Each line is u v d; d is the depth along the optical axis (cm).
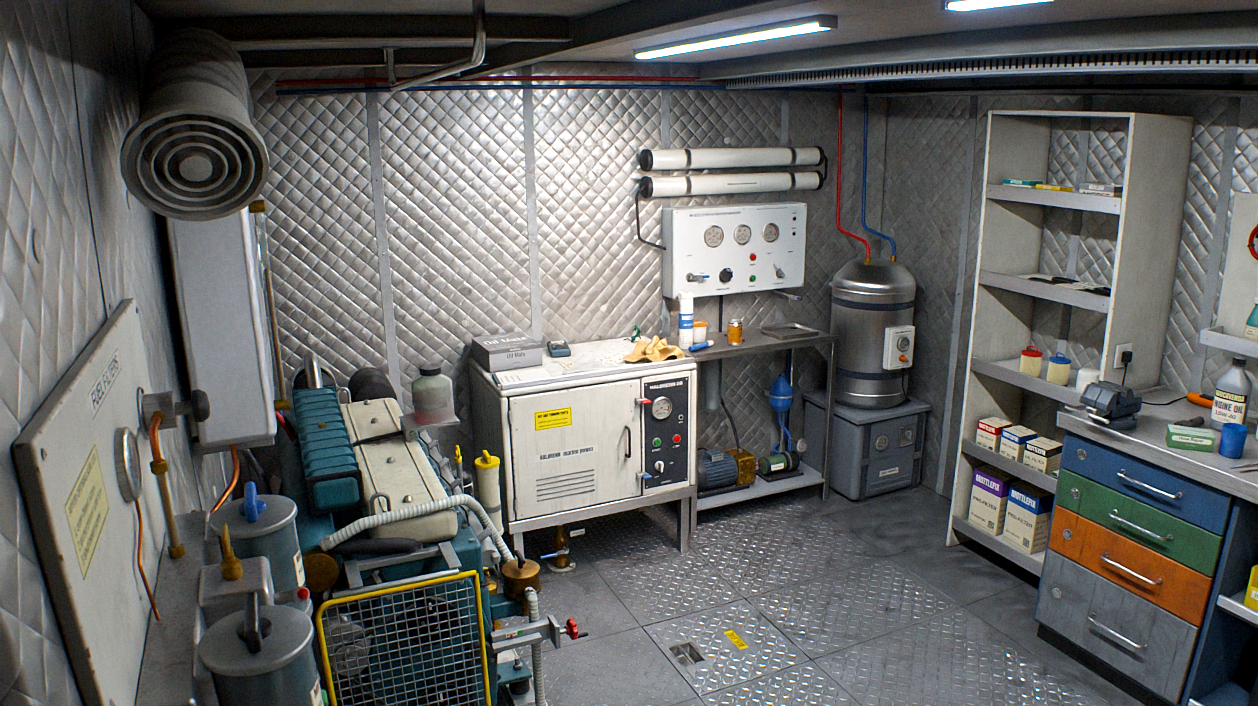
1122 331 273.1
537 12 187.1
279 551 103.5
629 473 335.1
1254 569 214.9
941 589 323.7
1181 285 277.4
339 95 302.9
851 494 400.8
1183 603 228.2
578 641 296.6
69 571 58.0
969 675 270.4
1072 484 263.2
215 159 113.1
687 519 355.5
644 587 331.8
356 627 195.2
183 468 141.3
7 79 60.6
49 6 75.3
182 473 139.2
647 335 383.0
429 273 334.6
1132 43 175.0
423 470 227.8
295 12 168.5
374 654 188.1
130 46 128.8
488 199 336.8
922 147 388.5
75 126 85.0
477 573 192.9
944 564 342.4
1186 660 228.1
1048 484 302.0
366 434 254.8
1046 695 257.2
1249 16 149.1
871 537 367.6
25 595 52.0
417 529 202.2
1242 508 212.6
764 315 406.9
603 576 340.4
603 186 355.8
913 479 414.0
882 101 404.1
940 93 350.2
